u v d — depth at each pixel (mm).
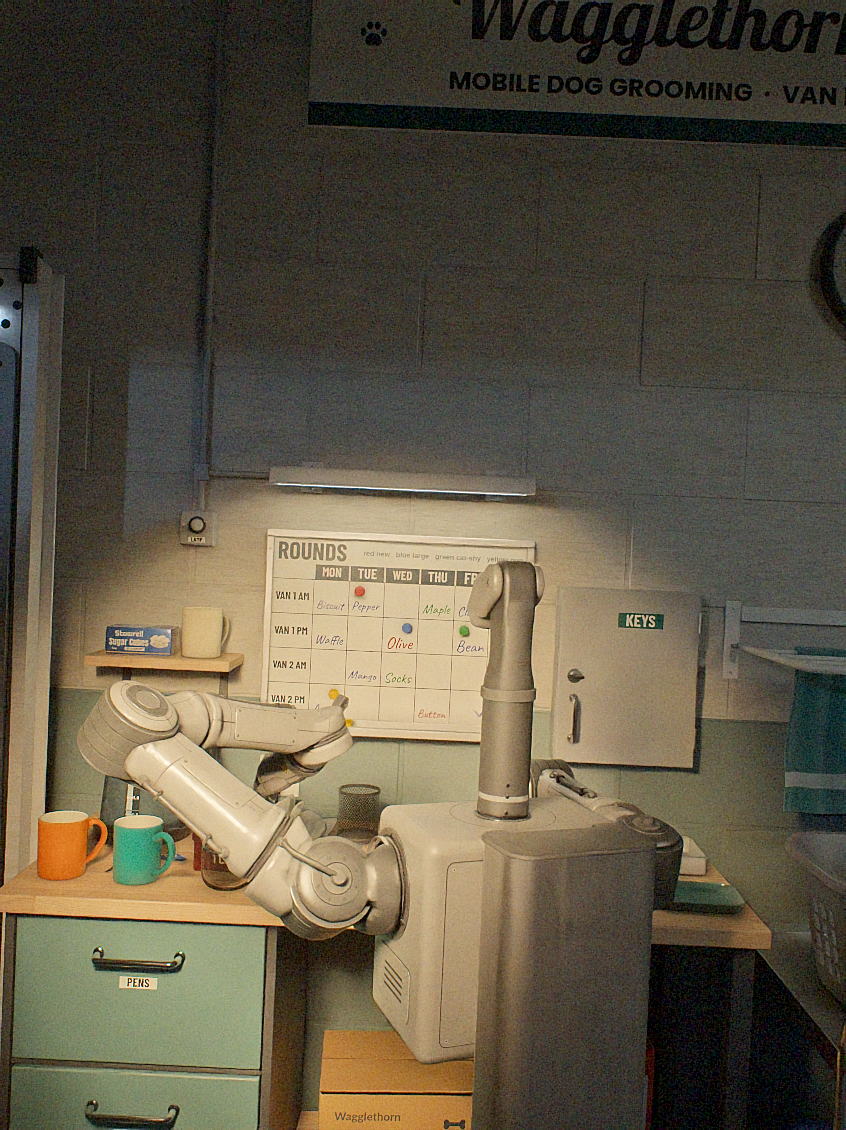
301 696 2062
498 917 989
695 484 2061
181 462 2069
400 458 2065
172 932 1593
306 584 2057
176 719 1158
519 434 2061
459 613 2056
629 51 2031
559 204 2051
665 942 1558
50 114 2056
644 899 1019
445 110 2036
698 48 2029
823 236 2047
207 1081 1597
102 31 2054
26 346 1832
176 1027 1596
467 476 1956
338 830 1955
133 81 2053
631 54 2031
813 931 1785
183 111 2054
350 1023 2094
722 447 2059
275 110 2052
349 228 2056
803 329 2052
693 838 2077
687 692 1992
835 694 1927
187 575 2074
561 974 986
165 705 1156
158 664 1922
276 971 1602
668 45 2030
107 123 2056
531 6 2031
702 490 2061
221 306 2062
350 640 2059
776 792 2073
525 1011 974
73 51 2053
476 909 1075
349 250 2057
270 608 2054
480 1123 1011
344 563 2056
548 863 976
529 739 1166
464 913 1070
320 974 2089
